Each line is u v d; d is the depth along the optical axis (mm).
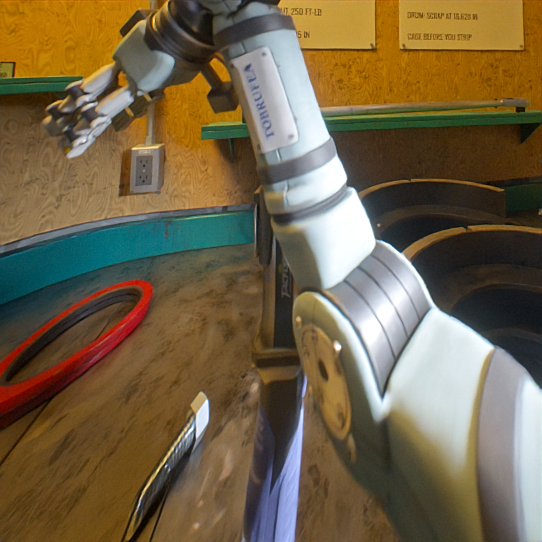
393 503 235
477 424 208
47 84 713
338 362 245
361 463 243
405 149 1058
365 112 954
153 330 661
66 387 620
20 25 856
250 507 363
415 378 232
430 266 563
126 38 321
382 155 1040
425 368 234
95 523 494
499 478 199
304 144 288
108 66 332
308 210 278
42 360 675
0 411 607
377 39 1058
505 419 208
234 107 350
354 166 1019
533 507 195
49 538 502
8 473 562
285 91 291
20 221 841
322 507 456
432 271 565
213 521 464
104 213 870
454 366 230
